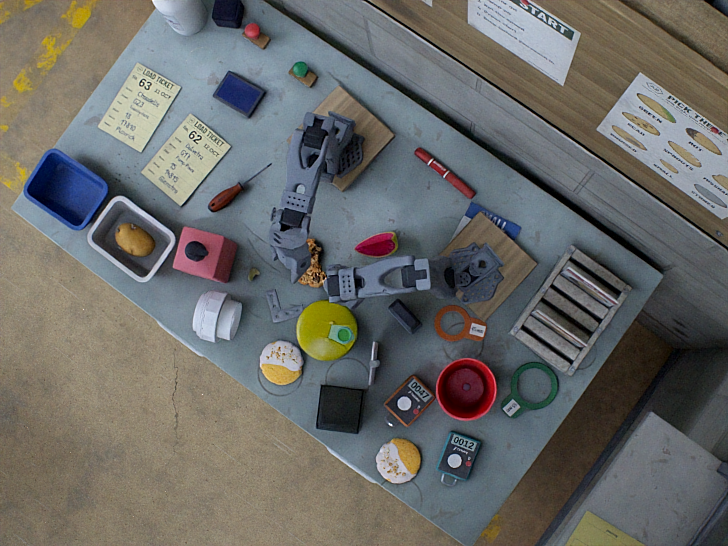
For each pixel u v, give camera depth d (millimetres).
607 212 1832
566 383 1876
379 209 1932
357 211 1935
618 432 2666
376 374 1905
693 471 1683
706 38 993
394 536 2718
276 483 2755
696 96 1041
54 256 2861
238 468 2767
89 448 2803
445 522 1870
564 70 1247
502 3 1174
